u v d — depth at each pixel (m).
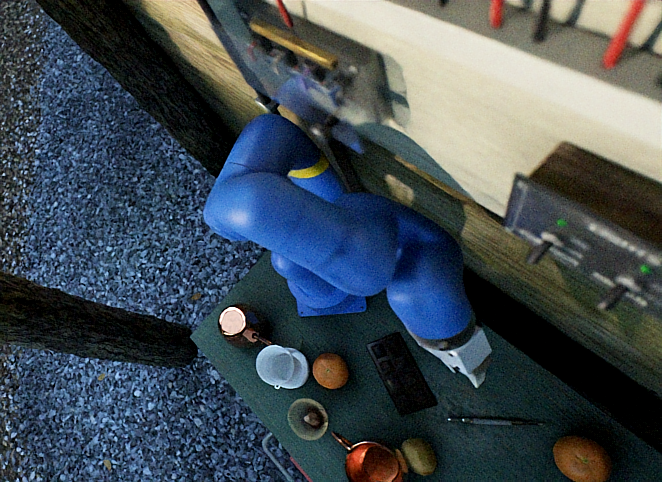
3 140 2.707
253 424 1.580
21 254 2.374
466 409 0.804
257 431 1.568
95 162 2.296
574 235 0.311
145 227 2.045
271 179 0.520
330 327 0.951
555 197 0.289
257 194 0.512
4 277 1.043
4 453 2.076
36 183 2.464
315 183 0.707
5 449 2.079
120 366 1.901
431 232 0.565
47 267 2.265
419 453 0.784
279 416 0.954
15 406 2.122
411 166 0.668
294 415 0.861
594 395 1.049
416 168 0.661
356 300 0.934
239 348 0.983
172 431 1.714
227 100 1.265
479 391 0.802
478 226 0.696
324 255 0.523
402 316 0.567
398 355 0.873
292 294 1.008
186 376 1.747
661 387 0.705
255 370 1.004
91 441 1.868
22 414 2.093
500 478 0.758
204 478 1.617
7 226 2.485
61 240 2.269
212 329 1.079
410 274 0.548
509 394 0.781
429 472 0.779
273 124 0.603
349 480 0.779
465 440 0.794
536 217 0.329
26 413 2.078
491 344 0.811
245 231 0.532
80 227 2.227
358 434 0.875
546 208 0.308
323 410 0.838
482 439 0.783
